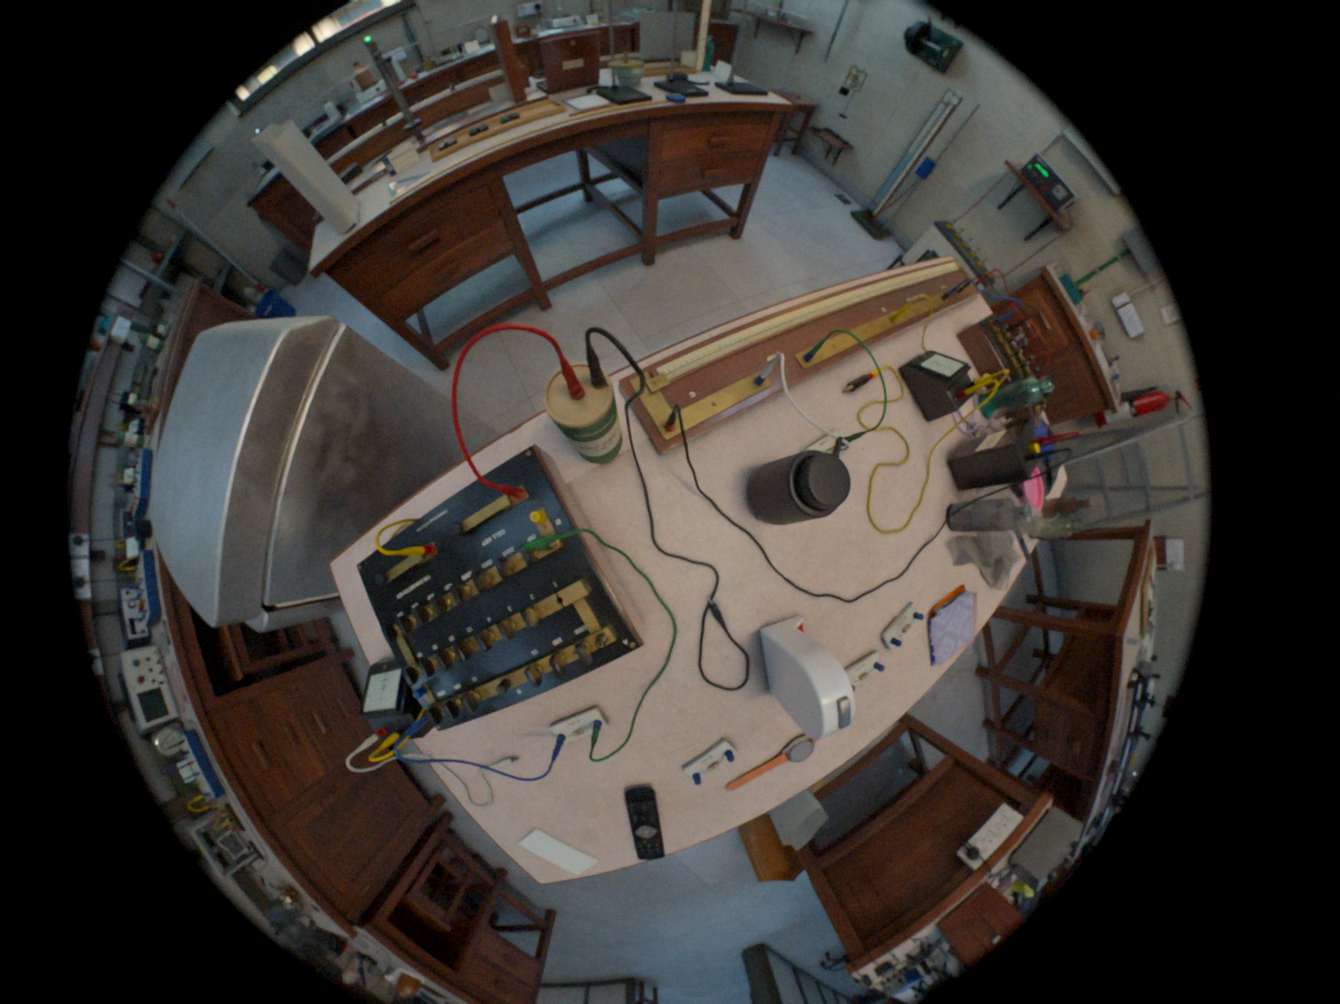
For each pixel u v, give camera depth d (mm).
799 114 1192
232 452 230
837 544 388
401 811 785
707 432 404
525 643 298
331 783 602
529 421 406
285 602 347
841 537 389
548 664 284
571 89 551
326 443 392
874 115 815
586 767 354
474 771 349
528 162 594
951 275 433
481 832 1009
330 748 702
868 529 390
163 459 233
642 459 400
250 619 275
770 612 379
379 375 470
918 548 386
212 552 214
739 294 1304
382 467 554
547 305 1268
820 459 265
